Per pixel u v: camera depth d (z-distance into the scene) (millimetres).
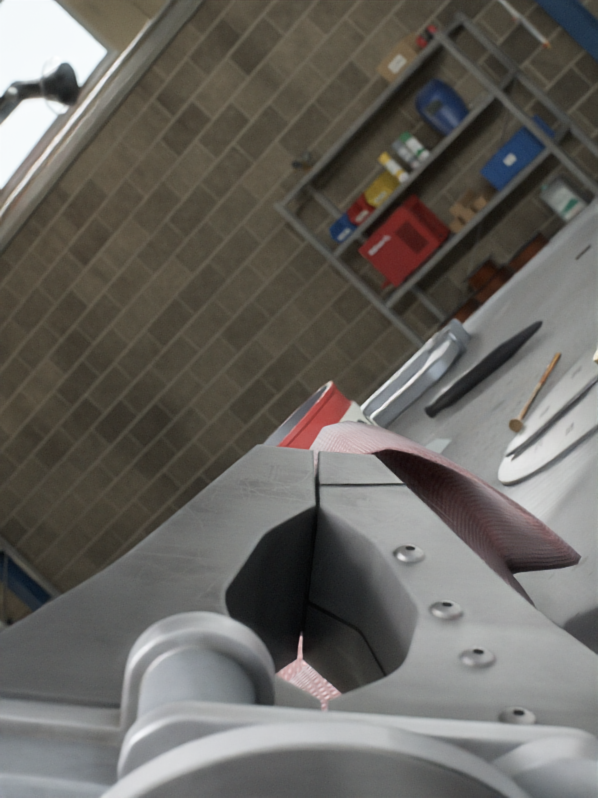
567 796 154
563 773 153
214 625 170
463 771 147
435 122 9719
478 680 189
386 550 220
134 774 151
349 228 10196
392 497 237
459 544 224
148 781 148
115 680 181
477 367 995
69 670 182
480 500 508
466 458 834
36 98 10664
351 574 227
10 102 10736
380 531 225
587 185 9413
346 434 486
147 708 162
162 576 206
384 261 10258
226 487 234
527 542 499
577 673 193
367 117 9728
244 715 156
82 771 168
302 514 229
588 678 192
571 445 648
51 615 193
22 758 169
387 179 10060
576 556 487
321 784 140
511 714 181
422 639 198
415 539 224
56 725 173
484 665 193
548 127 9749
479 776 148
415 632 199
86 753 172
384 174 10073
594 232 1125
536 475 666
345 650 231
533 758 153
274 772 142
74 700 177
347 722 149
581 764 152
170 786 145
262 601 226
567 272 1077
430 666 192
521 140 9543
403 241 10195
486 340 1145
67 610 195
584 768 152
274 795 139
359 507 232
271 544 224
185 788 143
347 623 229
